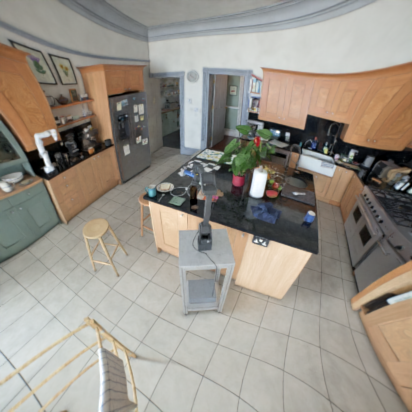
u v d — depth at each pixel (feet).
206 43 10.663
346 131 9.275
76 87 8.882
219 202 6.165
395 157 8.838
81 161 9.090
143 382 4.269
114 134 10.588
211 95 13.563
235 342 5.257
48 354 4.682
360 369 4.616
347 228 8.701
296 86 9.245
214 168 8.075
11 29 6.693
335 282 6.814
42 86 7.565
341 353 4.829
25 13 6.942
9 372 4.504
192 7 8.281
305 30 8.434
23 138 6.760
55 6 7.538
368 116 8.428
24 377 4.402
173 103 20.873
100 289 6.578
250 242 5.550
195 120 14.657
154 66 13.097
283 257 5.299
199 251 4.557
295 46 8.875
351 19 7.851
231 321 5.869
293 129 11.696
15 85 6.250
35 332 5.091
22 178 7.618
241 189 6.822
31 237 7.780
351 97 8.321
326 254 8.089
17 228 7.135
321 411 4.021
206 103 13.432
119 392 2.511
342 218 10.296
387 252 5.346
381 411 4.192
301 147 11.393
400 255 5.099
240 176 6.877
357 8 7.692
